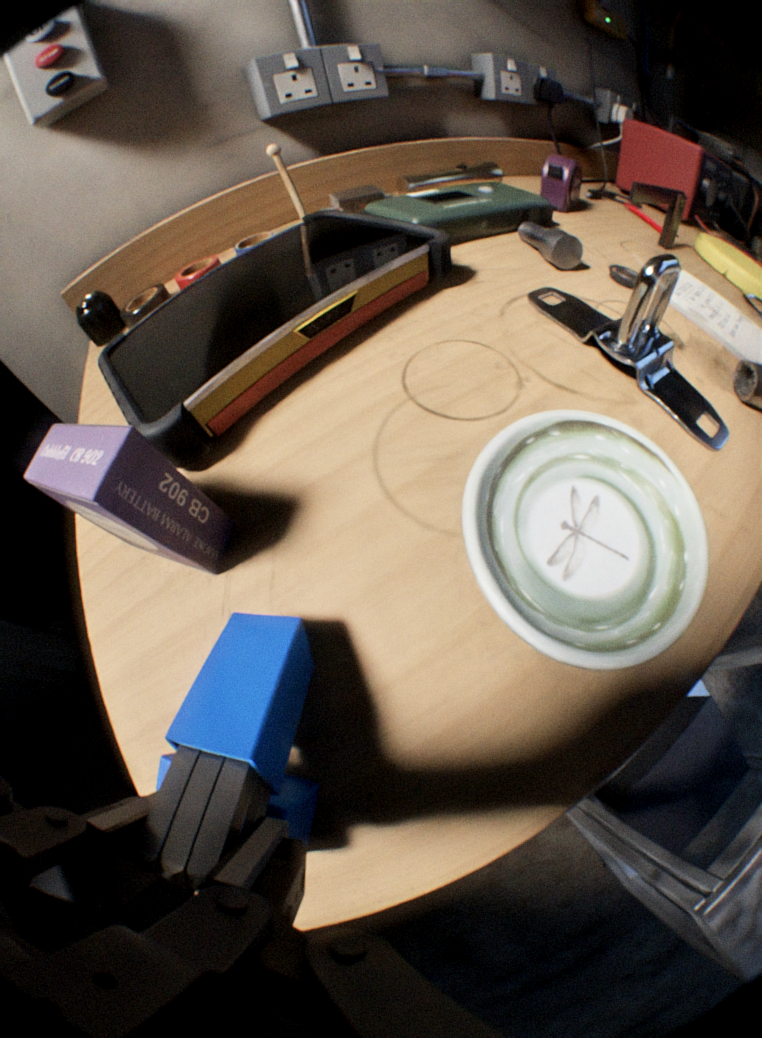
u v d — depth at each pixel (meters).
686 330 0.170
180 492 0.109
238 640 0.097
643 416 0.143
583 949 0.341
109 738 0.817
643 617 0.096
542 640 0.090
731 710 0.598
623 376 0.156
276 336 0.150
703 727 0.443
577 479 0.125
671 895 0.118
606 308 0.183
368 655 0.117
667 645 0.081
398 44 0.146
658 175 0.250
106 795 0.722
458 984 0.354
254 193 0.266
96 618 0.137
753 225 0.296
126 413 0.140
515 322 0.182
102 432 0.086
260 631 0.100
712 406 0.137
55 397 0.328
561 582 0.110
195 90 0.134
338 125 0.246
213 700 0.077
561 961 0.333
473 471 0.116
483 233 0.234
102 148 0.137
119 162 0.165
